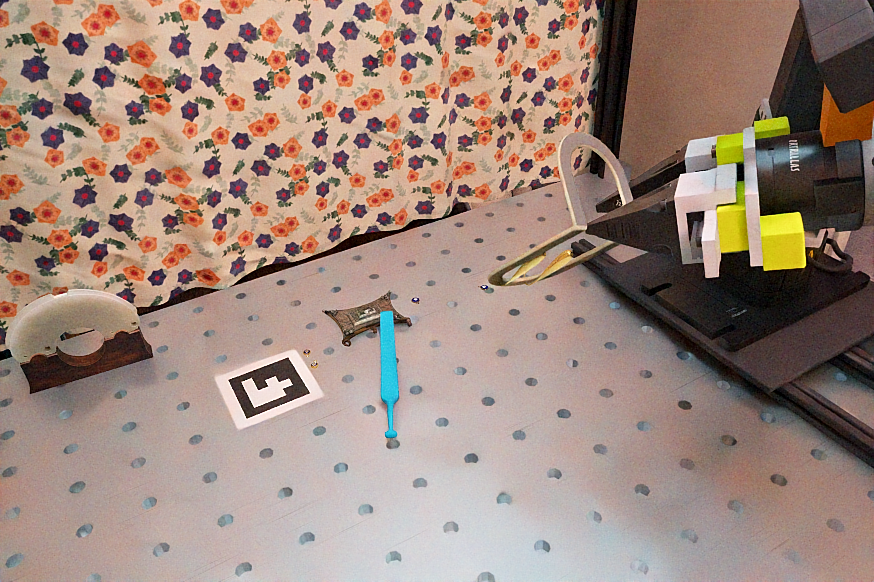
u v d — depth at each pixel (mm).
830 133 360
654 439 591
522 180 989
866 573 482
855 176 355
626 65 917
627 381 652
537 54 887
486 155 923
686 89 1696
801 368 618
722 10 1535
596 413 619
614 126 972
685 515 527
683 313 679
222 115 731
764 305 675
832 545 501
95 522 545
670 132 1787
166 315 773
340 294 792
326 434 613
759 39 1481
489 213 939
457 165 931
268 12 693
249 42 699
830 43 298
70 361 682
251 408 644
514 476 565
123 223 725
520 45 874
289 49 724
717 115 1641
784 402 613
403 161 868
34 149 642
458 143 913
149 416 641
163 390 670
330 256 861
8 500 567
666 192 388
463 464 578
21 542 533
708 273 334
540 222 909
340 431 615
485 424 614
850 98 300
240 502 555
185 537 530
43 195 664
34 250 688
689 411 617
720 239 358
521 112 928
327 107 790
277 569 504
